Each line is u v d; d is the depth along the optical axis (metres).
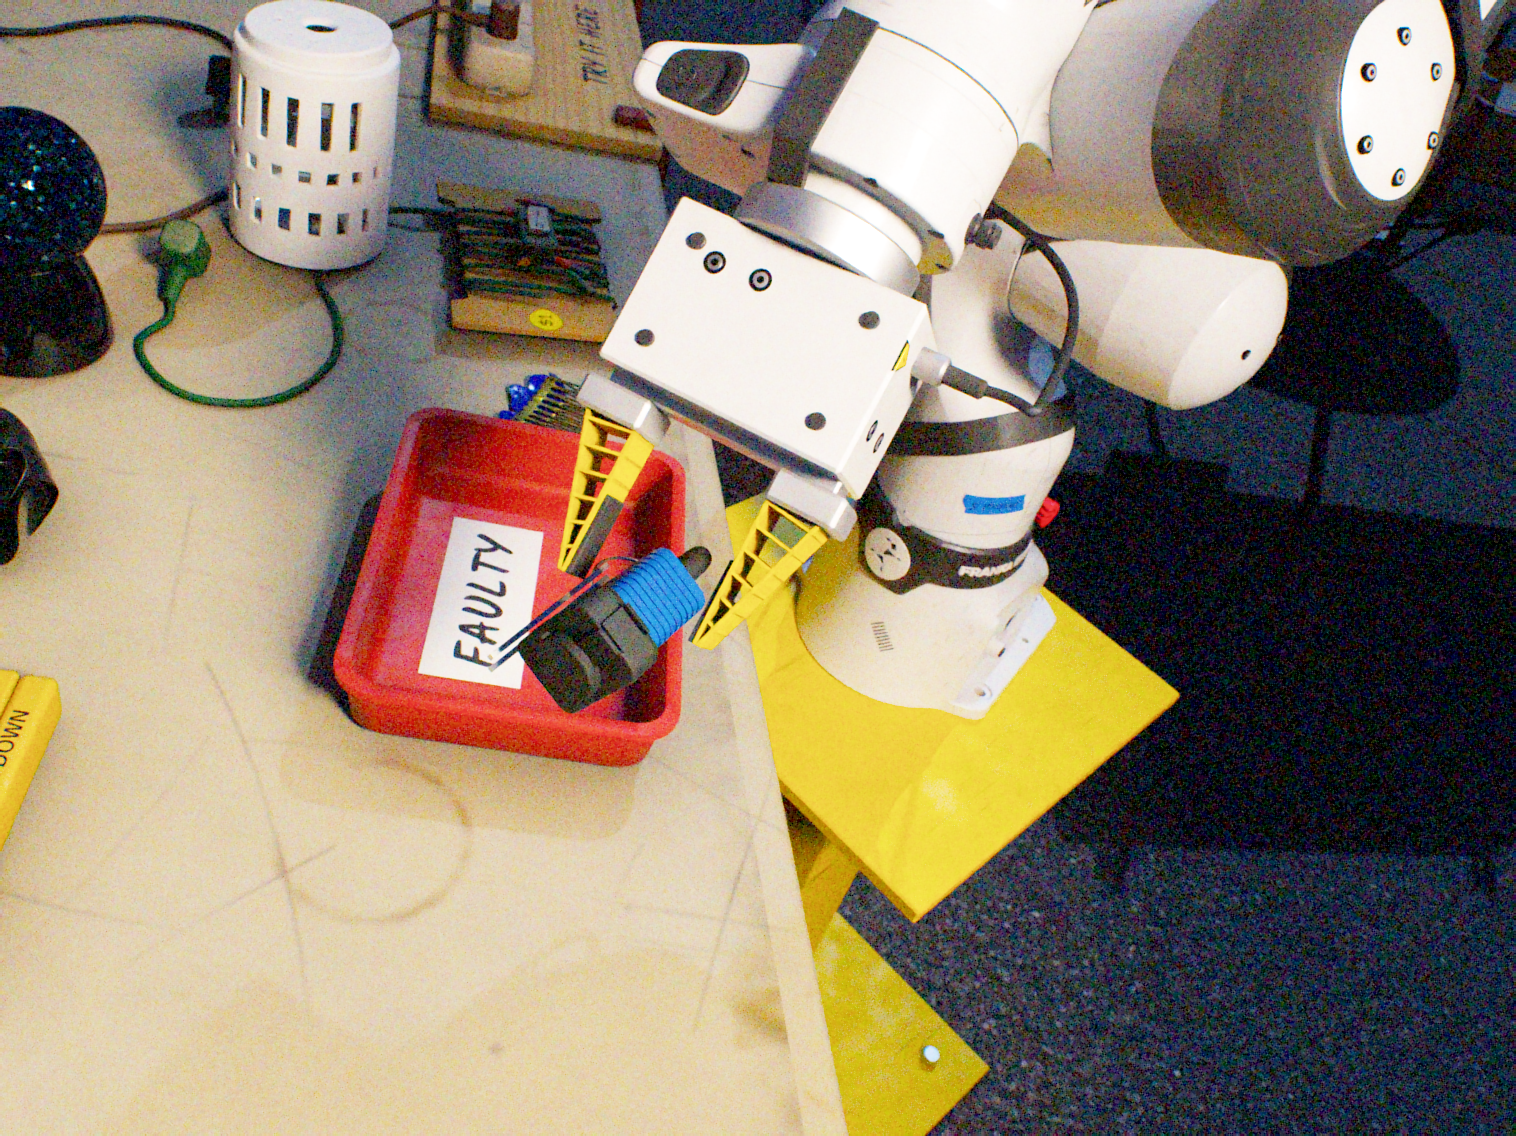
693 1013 0.538
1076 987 1.505
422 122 1.073
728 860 0.600
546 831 0.586
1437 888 1.780
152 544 0.653
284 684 0.609
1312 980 1.602
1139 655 1.995
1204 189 0.425
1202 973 1.567
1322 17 0.394
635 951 0.552
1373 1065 1.527
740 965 0.560
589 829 0.592
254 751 0.578
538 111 1.111
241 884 0.529
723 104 0.441
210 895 0.522
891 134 0.419
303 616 0.643
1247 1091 1.457
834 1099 0.527
